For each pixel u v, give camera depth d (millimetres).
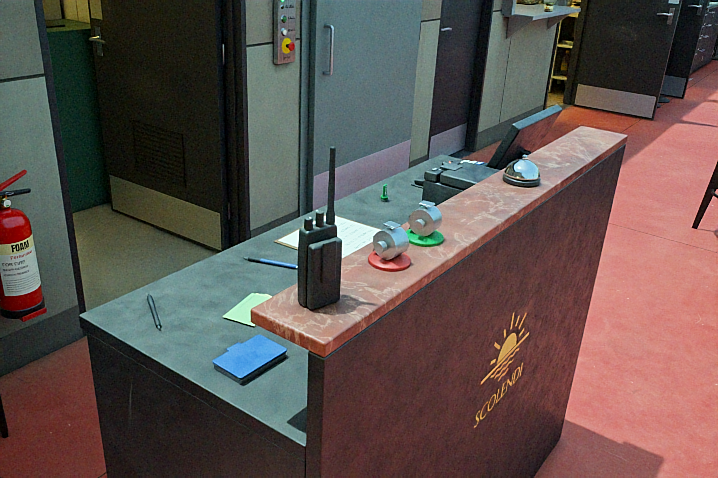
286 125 3509
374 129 4098
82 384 2555
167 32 3280
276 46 3250
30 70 2328
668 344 3019
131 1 3352
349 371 976
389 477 1215
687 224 4323
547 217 1539
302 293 969
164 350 1197
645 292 3456
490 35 5141
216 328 1270
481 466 1685
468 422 1497
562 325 1954
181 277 1442
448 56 4861
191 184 3550
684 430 2490
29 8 2265
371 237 1667
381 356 1047
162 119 3511
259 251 1574
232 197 3469
